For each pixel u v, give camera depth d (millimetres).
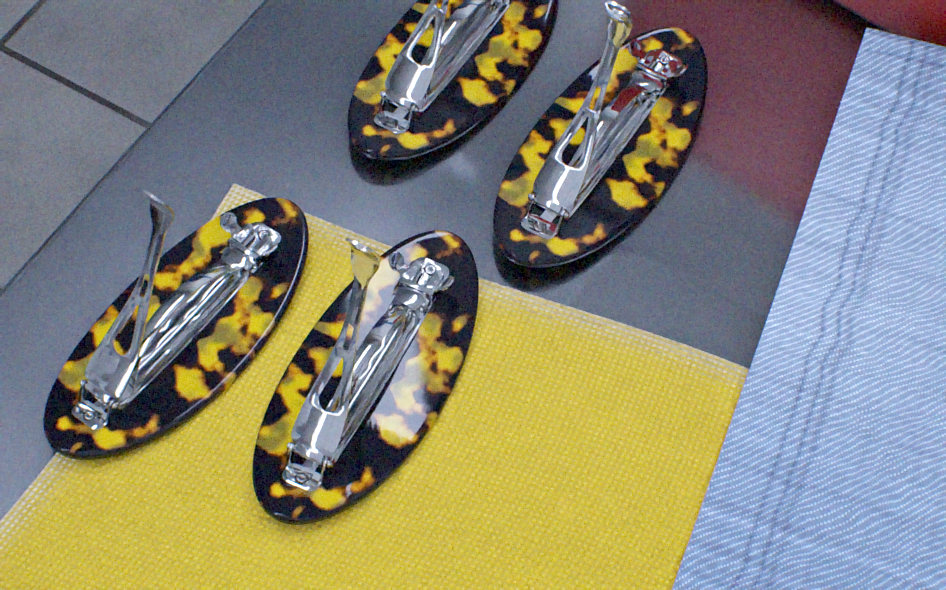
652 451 469
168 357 479
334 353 452
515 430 472
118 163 518
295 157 519
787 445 467
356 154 519
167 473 465
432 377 476
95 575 450
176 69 1700
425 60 522
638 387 479
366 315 485
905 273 497
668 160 515
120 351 480
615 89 527
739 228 507
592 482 465
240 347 481
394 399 473
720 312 493
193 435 471
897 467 464
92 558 453
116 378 463
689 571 449
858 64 520
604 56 485
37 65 1703
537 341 486
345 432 467
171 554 453
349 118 518
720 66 537
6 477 466
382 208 510
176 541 455
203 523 458
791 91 532
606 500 462
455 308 485
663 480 465
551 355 484
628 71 529
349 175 515
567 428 473
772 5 549
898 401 475
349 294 489
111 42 1717
